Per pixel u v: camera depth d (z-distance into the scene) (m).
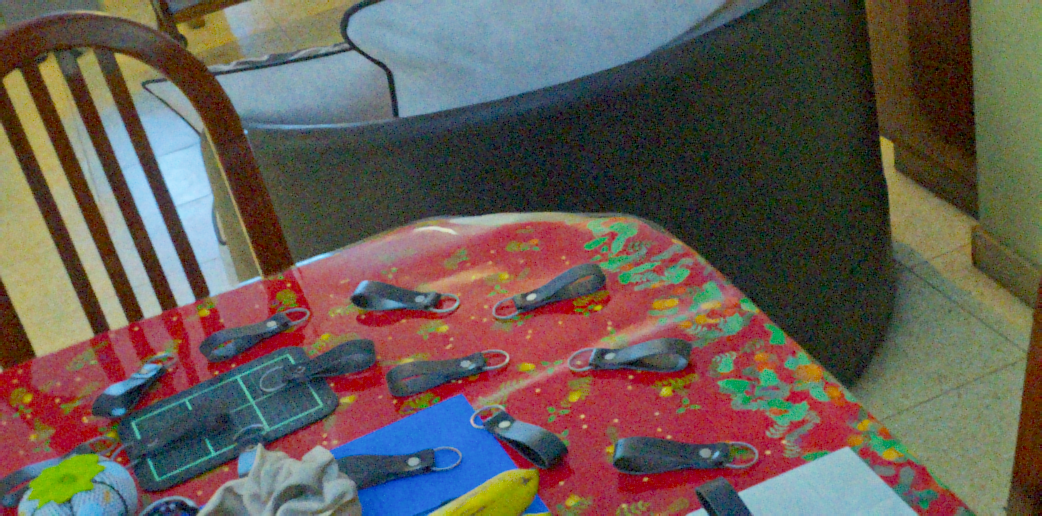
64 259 1.477
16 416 1.321
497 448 1.133
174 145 3.739
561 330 1.259
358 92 2.149
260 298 1.415
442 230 1.456
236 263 2.301
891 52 2.712
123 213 1.491
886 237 2.365
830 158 2.108
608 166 1.893
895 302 2.495
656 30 1.886
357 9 1.815
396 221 1.949
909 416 2.231
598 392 1.171
